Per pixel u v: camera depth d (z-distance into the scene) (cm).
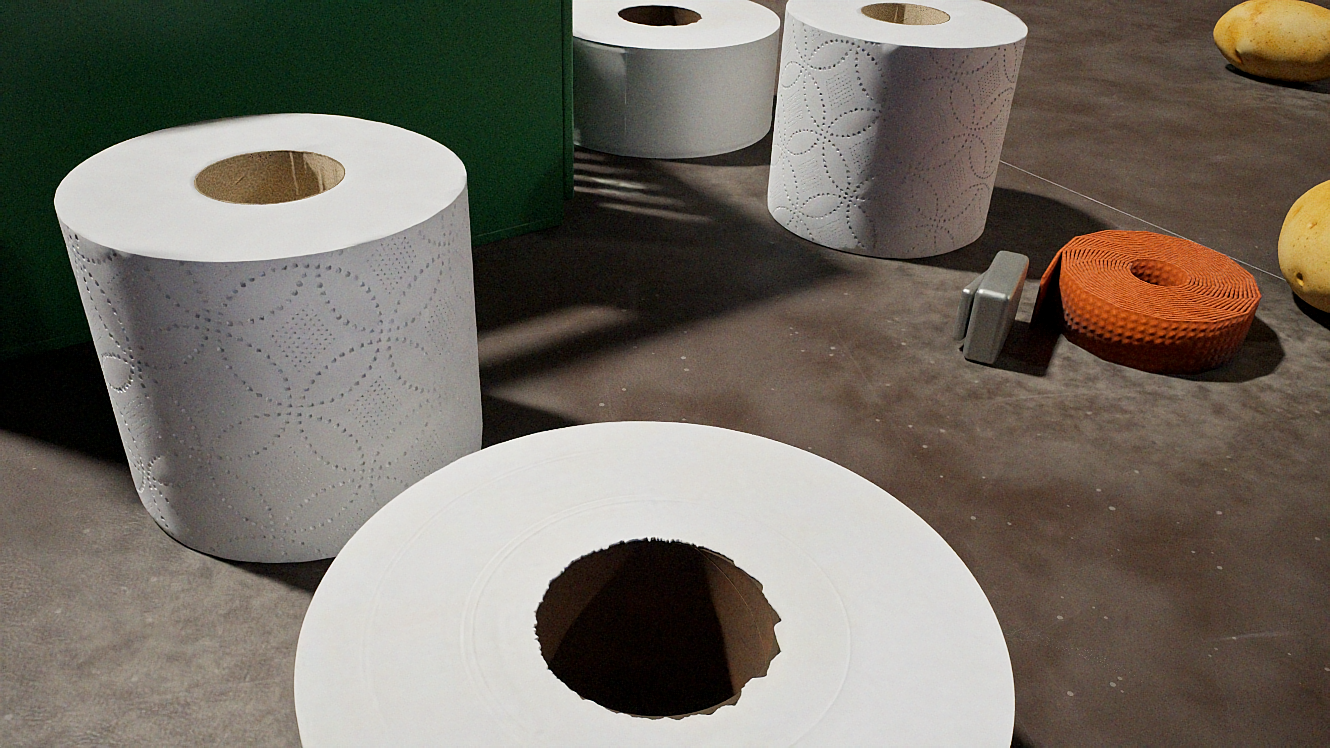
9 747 26.9
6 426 38.0
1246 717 29.2
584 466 27.0
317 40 42.7
